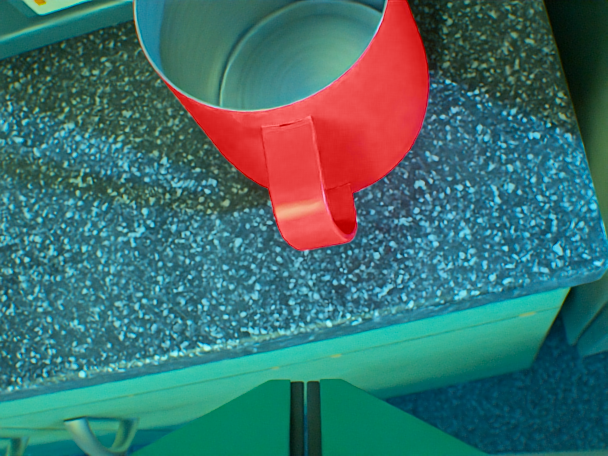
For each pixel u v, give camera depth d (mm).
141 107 411
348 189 364
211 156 401
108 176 408
